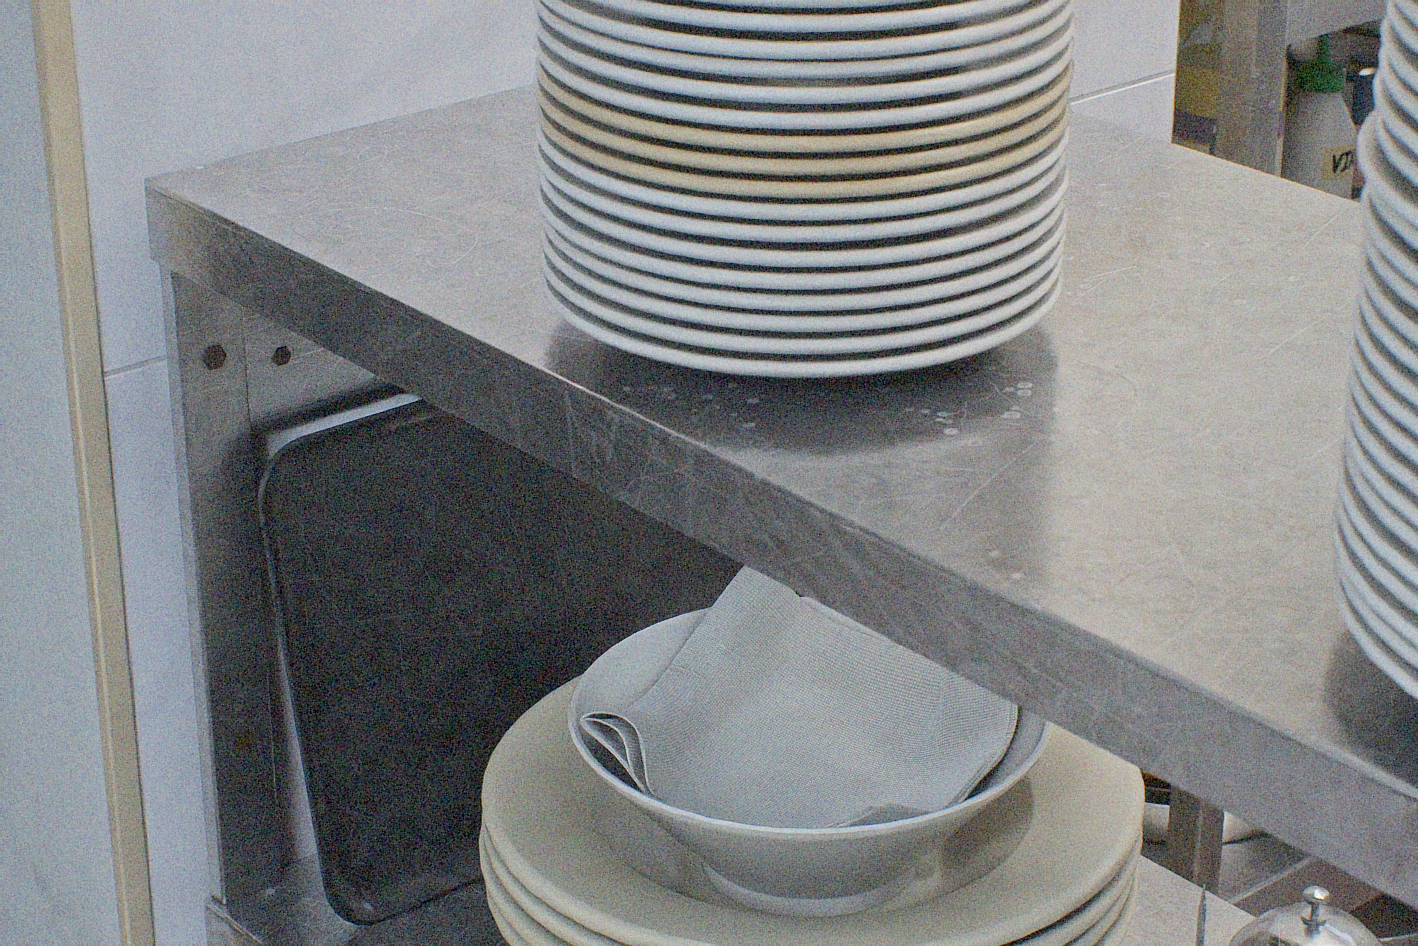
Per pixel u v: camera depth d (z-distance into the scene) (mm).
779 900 1439
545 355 1206
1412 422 888
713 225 1126
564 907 1372
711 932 1353
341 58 1473
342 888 1536
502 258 1305
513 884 1411
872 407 1158
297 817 1608
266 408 1475
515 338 1222
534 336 1224
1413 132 872
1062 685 1007
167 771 1542
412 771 1560
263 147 1460
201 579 1480
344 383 1501
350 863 1543
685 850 1497
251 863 1558
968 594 1031
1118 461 1112
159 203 1397
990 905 1372
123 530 1478
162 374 1464
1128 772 1469
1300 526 1061
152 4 1395
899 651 1531
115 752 1514
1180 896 1560
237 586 1495
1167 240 1322
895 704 1521
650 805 1377
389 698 1545
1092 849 1410
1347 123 2399
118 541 1478
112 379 1446
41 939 1650
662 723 1477
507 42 1535
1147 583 1022
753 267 1160
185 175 1405
